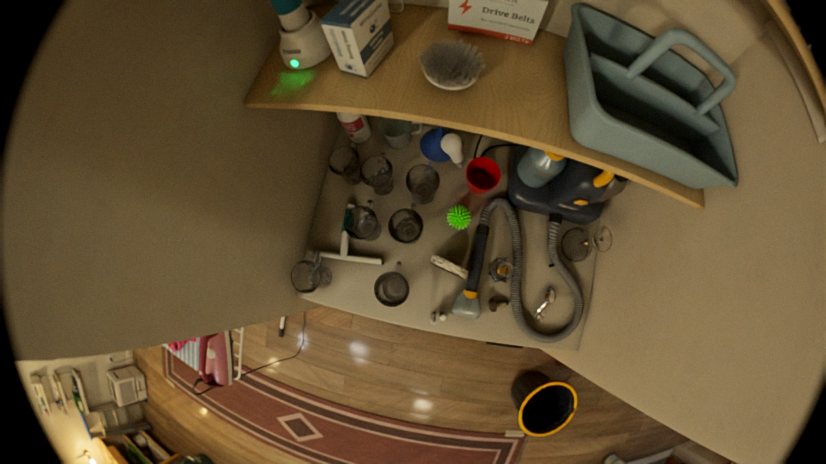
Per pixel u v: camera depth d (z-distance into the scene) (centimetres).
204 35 24.7
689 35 16.4
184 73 24.5
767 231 18.2
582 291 78.8
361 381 160.6
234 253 48.2
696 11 18.2
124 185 19.9
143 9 11.7
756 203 21.1
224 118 36.9
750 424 9.8
